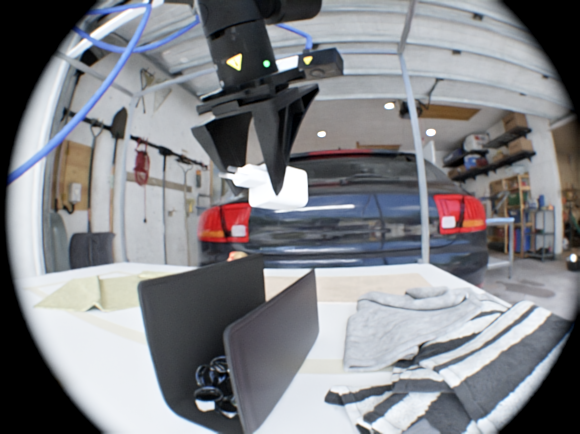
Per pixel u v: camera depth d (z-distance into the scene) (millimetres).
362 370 239
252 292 325
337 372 245
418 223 1207
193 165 3322
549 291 1788
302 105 238
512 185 4479
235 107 197
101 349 237
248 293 314
